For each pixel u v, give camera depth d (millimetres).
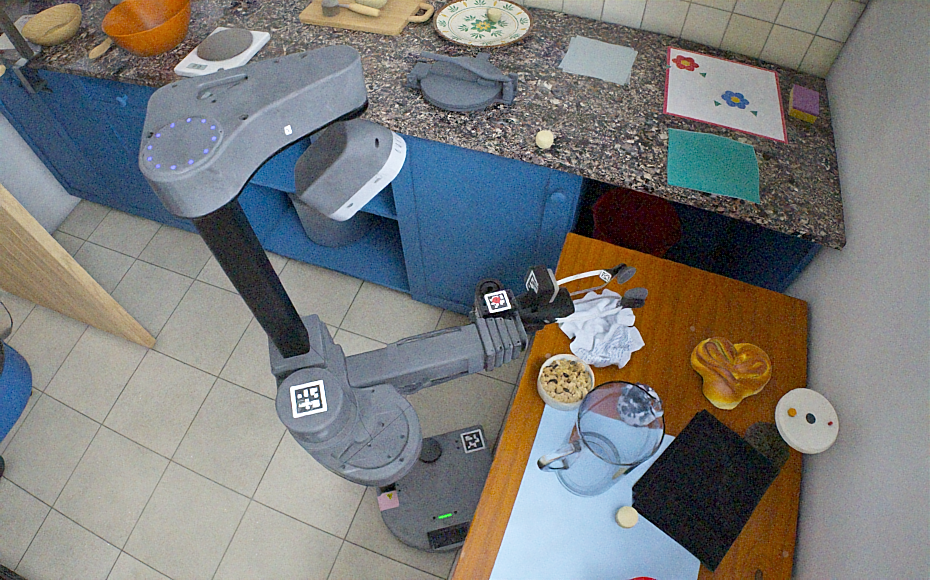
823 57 1198
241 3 1476
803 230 972
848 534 681
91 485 1605
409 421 670
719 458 866
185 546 1510
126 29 1371
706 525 809
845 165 1029
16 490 1589
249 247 488
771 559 788
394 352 718
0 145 1838
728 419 921
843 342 871
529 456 901
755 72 1245
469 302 1771
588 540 820
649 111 1157
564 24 1352
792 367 969
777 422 767
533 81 1216
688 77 1227
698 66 1253
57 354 1869
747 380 912
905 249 744
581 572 794
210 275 2045
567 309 860
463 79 1172
